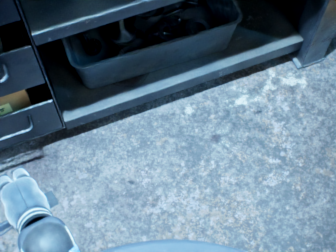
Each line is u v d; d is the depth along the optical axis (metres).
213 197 1.330
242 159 1.384
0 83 1.015
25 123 1.251
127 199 1.325
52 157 1.381
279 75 1.518
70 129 1.423
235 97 1.479
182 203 1.321
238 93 1.486
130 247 0.173
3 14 0.919
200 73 1.393
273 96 1.482
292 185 1.349
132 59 1.287
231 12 1.362
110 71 1.302
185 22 1.475
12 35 1.197
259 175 1.362
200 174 1.361
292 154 1.393
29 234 0.726
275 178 1.358
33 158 1.379
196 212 1.310
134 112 1.452
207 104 1.467
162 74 1.390
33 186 0.835
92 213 1.306
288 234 1.285
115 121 1.437
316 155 1.392
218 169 1.369
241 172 1.365
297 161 1.383
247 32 1.464
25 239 0.727
